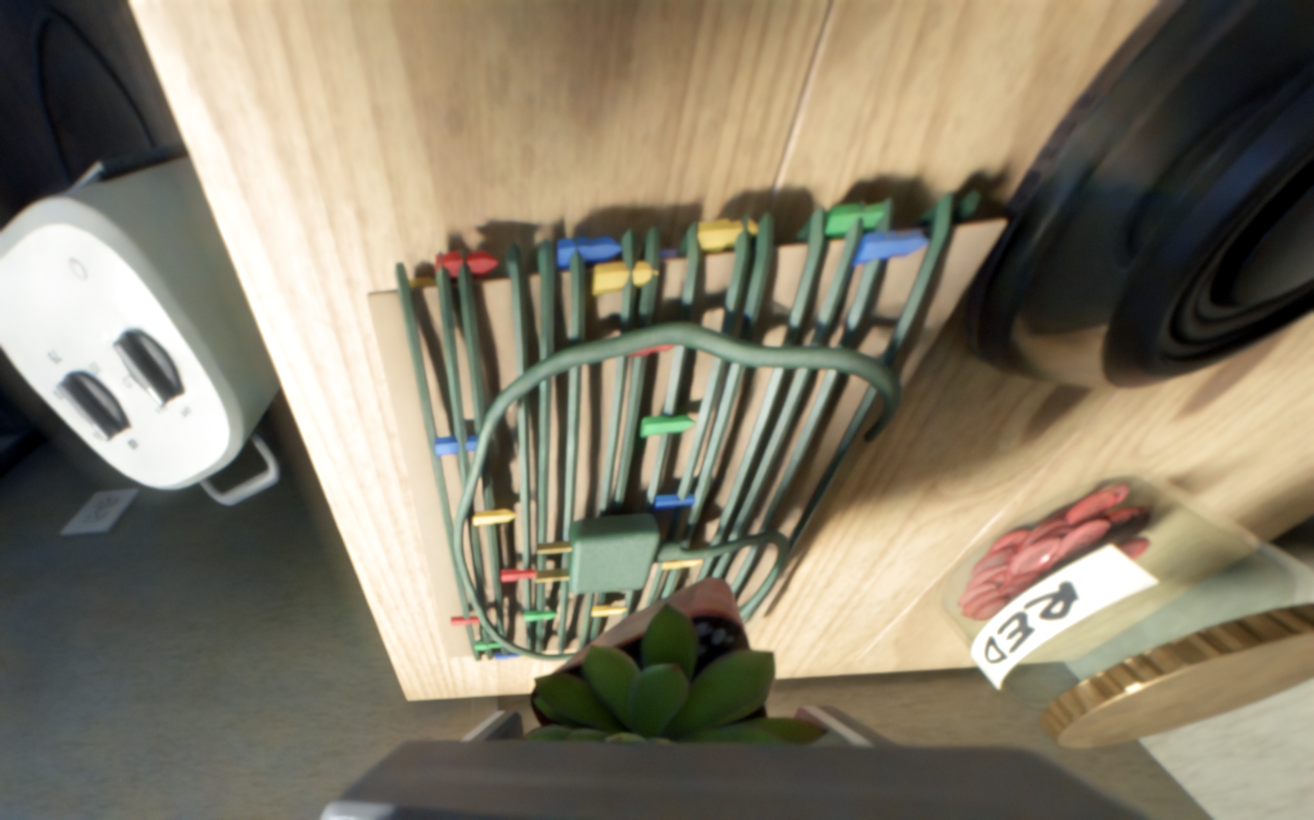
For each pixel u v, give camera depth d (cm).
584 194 12.1
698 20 10.0
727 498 18.0
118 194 24.0
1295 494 19.9
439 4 9.8
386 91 10.7
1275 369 15.9
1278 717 22.5
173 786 31.4
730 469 17.0
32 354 26.5
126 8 40.9
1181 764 25.9
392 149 11.4
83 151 47.7
